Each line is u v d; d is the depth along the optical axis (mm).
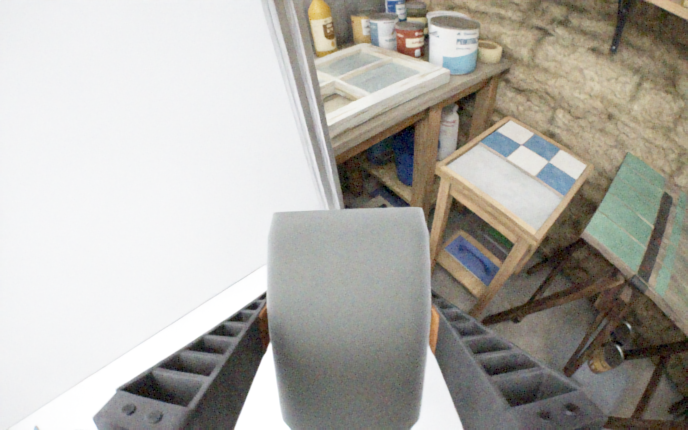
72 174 217
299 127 342
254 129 320
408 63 783
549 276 952
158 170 278
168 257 355
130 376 380
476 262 1072
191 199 326
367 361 114
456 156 787
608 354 797
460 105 1208
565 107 782
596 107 667
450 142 1216
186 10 196
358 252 126
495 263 1069
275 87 300
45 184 202
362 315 117
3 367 247
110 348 380
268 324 127
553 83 762
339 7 969
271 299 125
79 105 188
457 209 1511
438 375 335
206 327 425
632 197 503
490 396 64
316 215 144
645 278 383
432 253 1108
